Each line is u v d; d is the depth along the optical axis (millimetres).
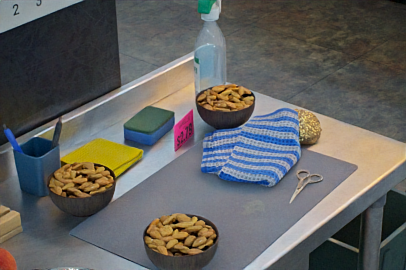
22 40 1742
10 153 1768
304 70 4252
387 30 4615
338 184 1741
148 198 1715
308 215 1662
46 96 1829
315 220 1648
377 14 4789
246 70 4265
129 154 1829
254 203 1693
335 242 2141
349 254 2136
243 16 4803
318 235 1642
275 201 1697
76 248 1593
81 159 1819
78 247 1595
